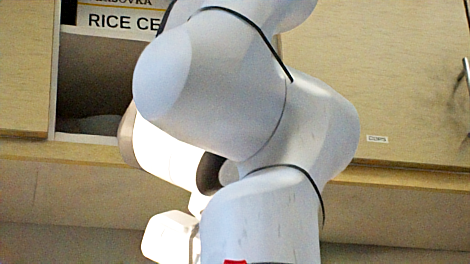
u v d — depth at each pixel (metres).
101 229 2.041
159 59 0.960
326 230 2.087
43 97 1.766
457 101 1.967
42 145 1.739
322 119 1.018
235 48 0.977
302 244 0.919
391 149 1.875
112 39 1.908
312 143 0.995
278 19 1.019
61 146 1.746
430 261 2.173
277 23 1.021
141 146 1.414
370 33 2.007
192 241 1.501
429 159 1.882
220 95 0.959
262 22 1.000
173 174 1.395
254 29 0.994
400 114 1.921
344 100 1.066
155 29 2.079
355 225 2.072
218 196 0.948
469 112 1.960
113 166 1.762
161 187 1.905
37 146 1.736
